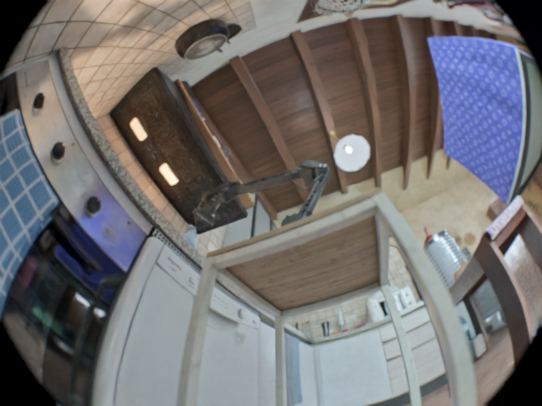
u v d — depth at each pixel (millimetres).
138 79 763
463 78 533
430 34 1212
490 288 719
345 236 345
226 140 2587
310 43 1689
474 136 675
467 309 776
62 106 186
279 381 350
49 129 157
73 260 184
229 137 2559
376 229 334
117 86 637
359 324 1608
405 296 1298
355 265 407
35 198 105
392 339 977
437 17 915
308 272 414
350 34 1523
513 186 390
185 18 466
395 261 1960
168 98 866
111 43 301
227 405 282
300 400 614
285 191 3465
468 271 533
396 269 1876
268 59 1825
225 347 433
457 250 937
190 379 165
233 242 1727
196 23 560
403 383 598
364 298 1827
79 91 221
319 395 831
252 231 1737
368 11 1067
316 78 1873
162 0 269
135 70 637
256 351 553
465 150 833
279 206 3755
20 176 73
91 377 88
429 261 159
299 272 412
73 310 139
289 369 718
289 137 2664
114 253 285
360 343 1067
